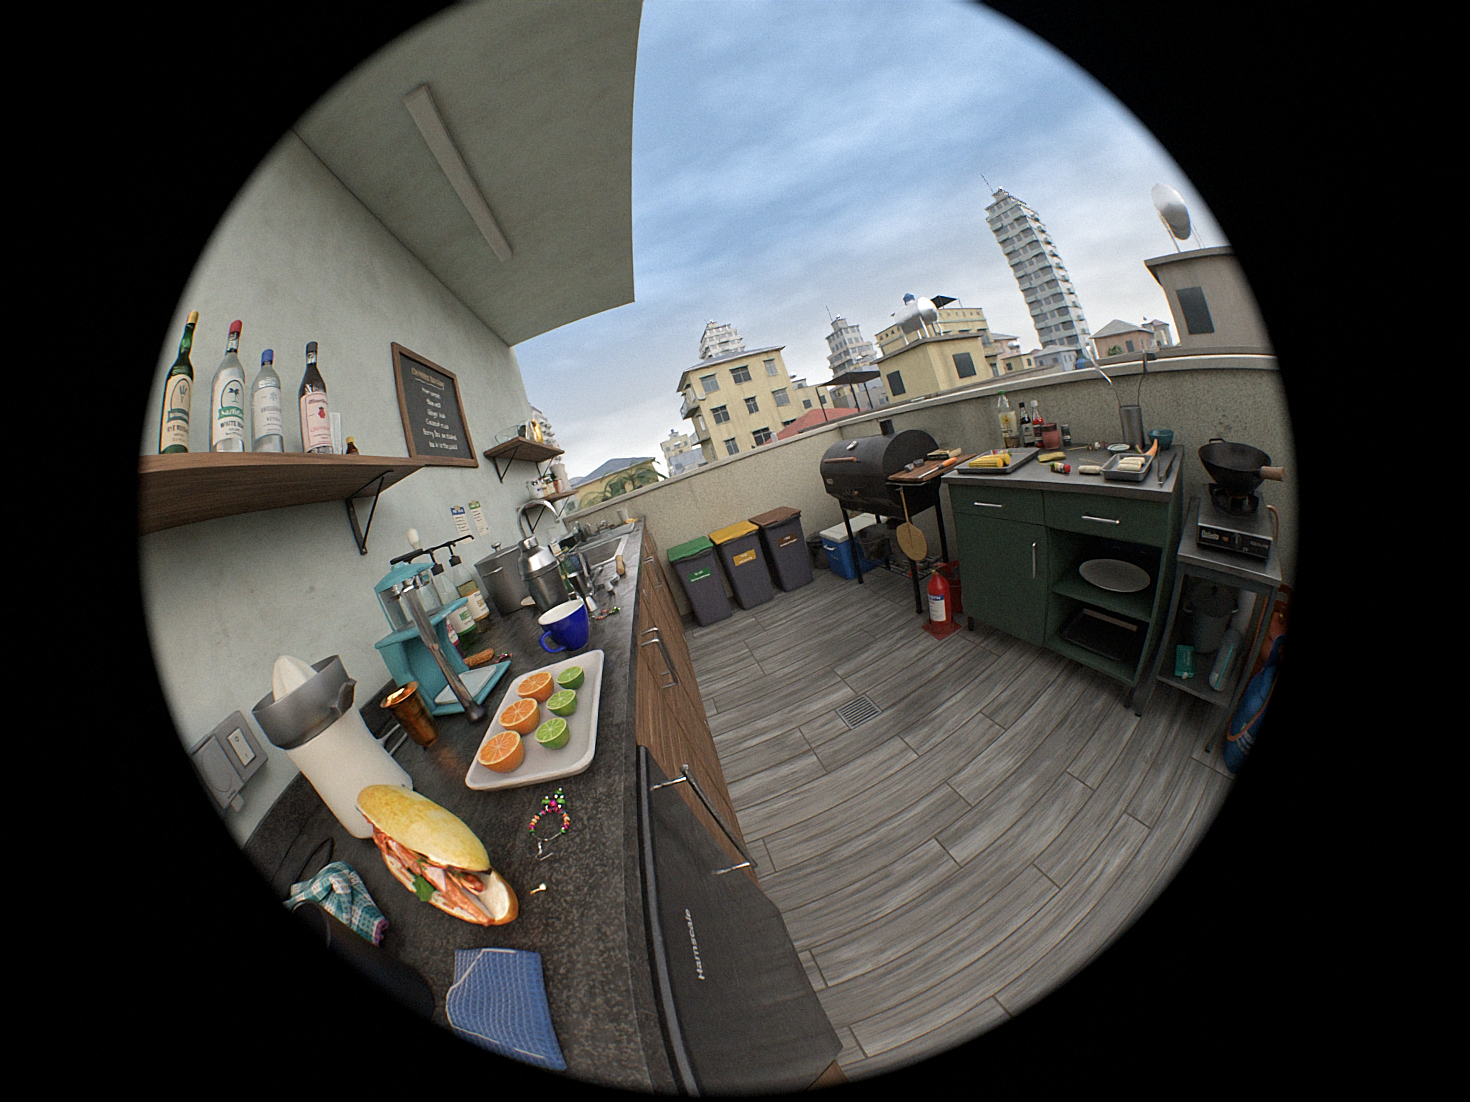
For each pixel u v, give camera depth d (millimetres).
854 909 480
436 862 107
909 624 1690
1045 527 850
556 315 2224
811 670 1661
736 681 1787
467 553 1118
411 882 105
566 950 92
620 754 313
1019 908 224
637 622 729
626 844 202
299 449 391
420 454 945
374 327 692
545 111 543
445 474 1103
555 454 2370
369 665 479
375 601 576
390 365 801
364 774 184
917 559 1486
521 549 667
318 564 415
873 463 1642
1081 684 748
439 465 1059
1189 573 311
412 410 927
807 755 1141
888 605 1955
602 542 1964
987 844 480
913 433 1591
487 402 1702
